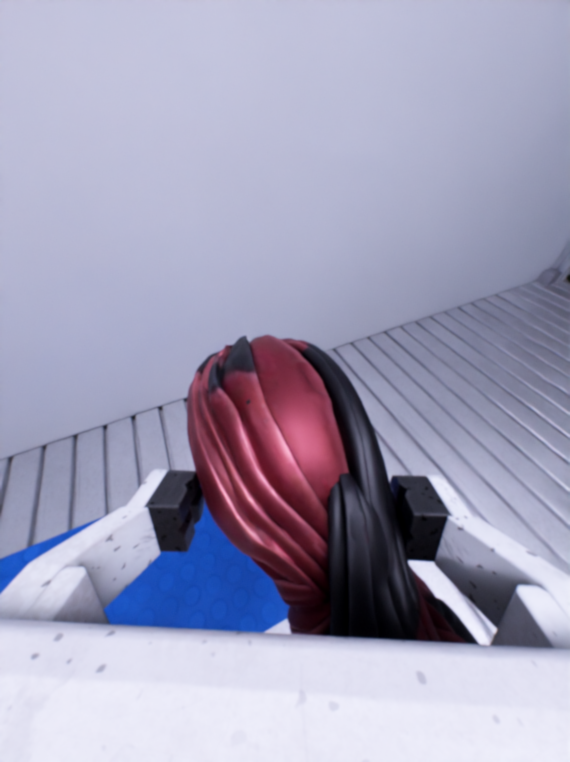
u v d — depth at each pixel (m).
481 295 0.811
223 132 0.318
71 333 0.398
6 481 0.476
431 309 0.750
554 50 0.414
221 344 0.527
